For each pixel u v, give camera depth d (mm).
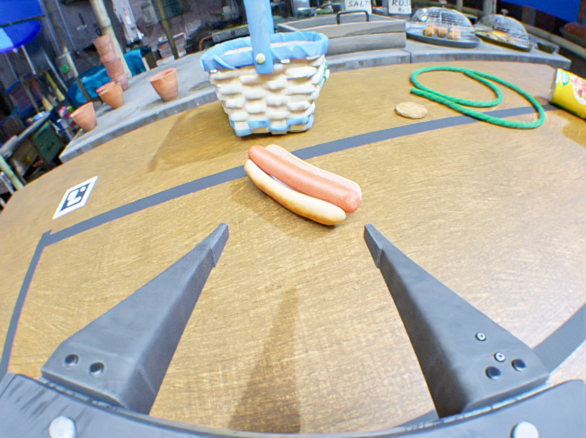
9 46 1379
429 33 616
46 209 368
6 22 920
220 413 145
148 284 90
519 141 277
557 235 177
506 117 321
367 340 165
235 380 160
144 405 55
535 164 244
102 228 293
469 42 570
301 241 230
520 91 371
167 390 158
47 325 205
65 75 1897
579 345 112
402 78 452
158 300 82
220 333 185
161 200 306
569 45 719
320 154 311
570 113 318
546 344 124
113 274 239
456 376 52
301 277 207
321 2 2982
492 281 170
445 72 464
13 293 243
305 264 214
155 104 570
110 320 69
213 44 1973
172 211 288
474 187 237
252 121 327
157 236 265
